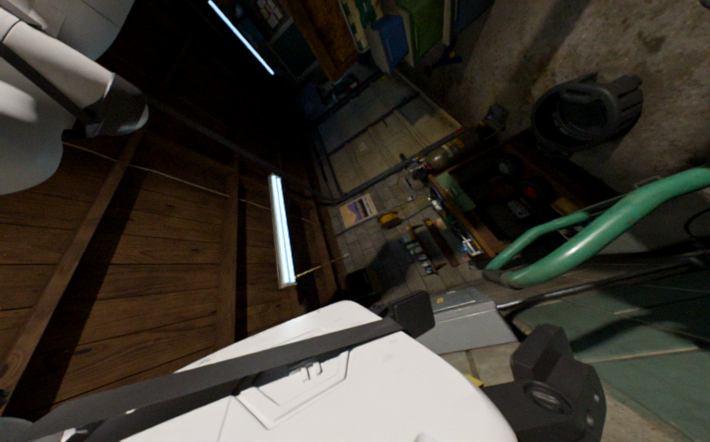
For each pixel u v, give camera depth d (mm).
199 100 1872
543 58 1036
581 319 471
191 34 2167
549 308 597
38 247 681
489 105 1624
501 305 695
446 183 1512
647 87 749
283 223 1408
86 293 718
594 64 857
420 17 1075
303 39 4017
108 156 998
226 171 1573
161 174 1186
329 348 58
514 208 1585
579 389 53
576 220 372
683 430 197
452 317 549
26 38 188
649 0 639
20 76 189
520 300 675
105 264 803
